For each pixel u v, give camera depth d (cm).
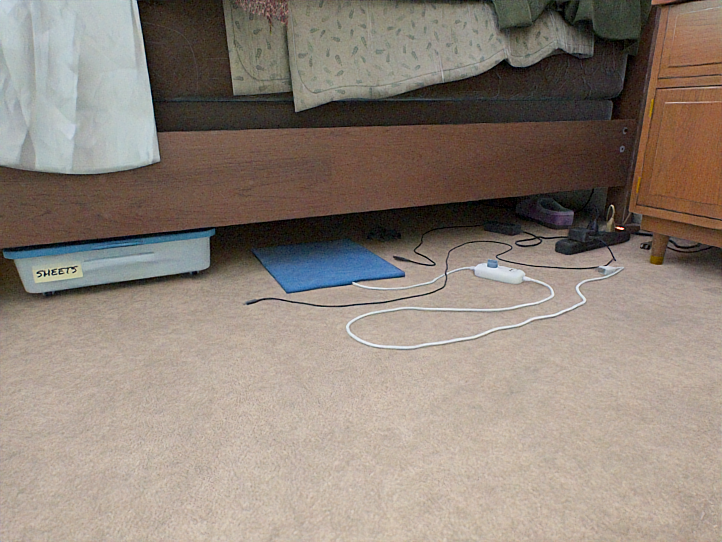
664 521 46.8
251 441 58.9
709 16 99.1
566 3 126.5
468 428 60.8
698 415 62.8
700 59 101.8
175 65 98.6
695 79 103.8
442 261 127.7
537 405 65.4
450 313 95.2
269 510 48.7
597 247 136.7
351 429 60.9
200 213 107.5
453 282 112.2
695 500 49.3
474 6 121.1
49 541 45.5
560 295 103.6
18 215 93.7
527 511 48.2
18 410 65.7
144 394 69.1
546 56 133.7
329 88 110.1
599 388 69.1
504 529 46.2
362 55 111.7
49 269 100.8
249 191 110.5
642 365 75.1
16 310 99.3
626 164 157.9
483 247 140.1
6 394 69.5
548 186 146.9
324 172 116.5
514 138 136.6
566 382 70.7
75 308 99.9
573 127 144.2
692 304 98.0
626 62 149.2
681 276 114.2
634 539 44.9
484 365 75.7
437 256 132.1
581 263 124.6
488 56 121.7
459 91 127.4
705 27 100.1
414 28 115.8
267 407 65.7
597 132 148.7
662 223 117.8
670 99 109.0
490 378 72.1
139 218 102.7
